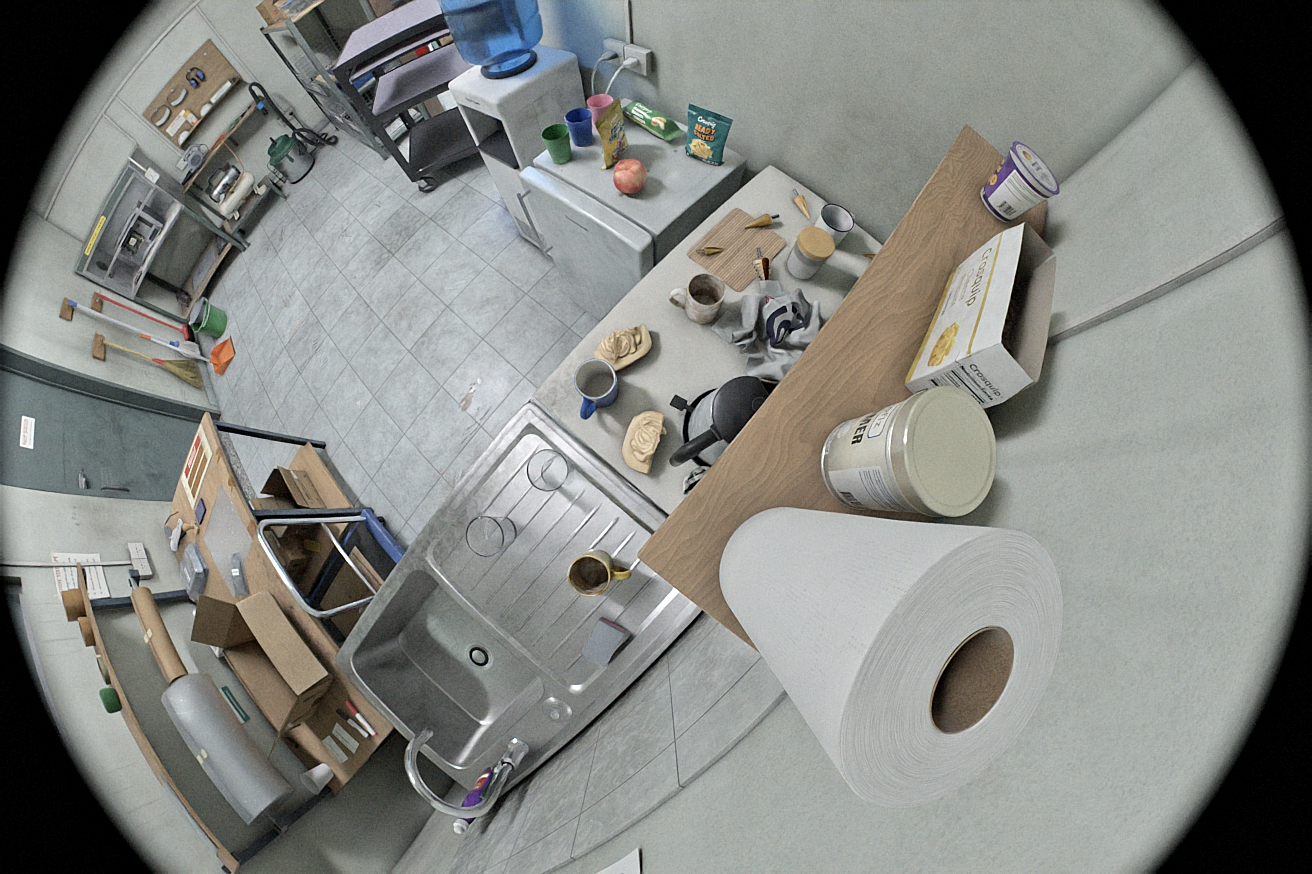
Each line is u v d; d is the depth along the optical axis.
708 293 0.832
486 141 1.131
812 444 0.331
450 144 1.700
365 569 1.398
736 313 0.846
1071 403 0.221
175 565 0.783
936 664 0.091
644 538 0.783
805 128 0.743
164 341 1.270
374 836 0.669
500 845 0.416
